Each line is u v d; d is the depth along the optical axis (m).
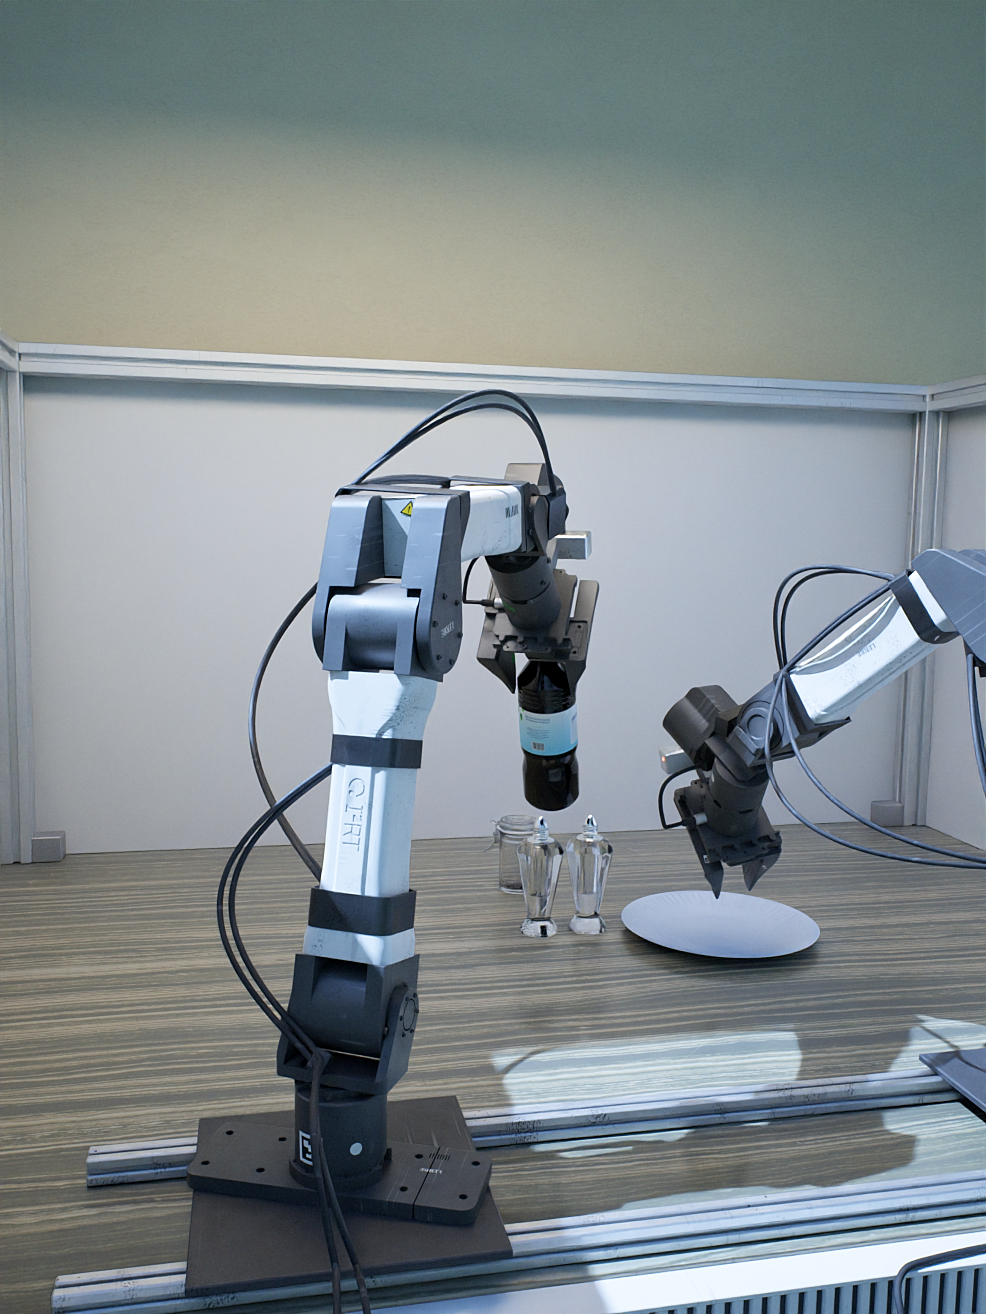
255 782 1.661
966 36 1.849
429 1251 0.690
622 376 1.671
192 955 1.237
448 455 1.670
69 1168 0.820
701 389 1.708
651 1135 0.878
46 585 1.572
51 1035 1.036
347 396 1.630
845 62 1.806
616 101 1.729
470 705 1.716
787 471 1.784
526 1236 0.716
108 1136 0.865
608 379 1.668
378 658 0.777
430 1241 0.700
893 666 0.983
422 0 1.649
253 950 1.255
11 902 1.403
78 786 1.609
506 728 1.732
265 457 1.615
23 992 1.131
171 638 1.614
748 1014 1.106
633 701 1.770
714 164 1.775
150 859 1.597
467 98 1.678
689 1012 1.108
